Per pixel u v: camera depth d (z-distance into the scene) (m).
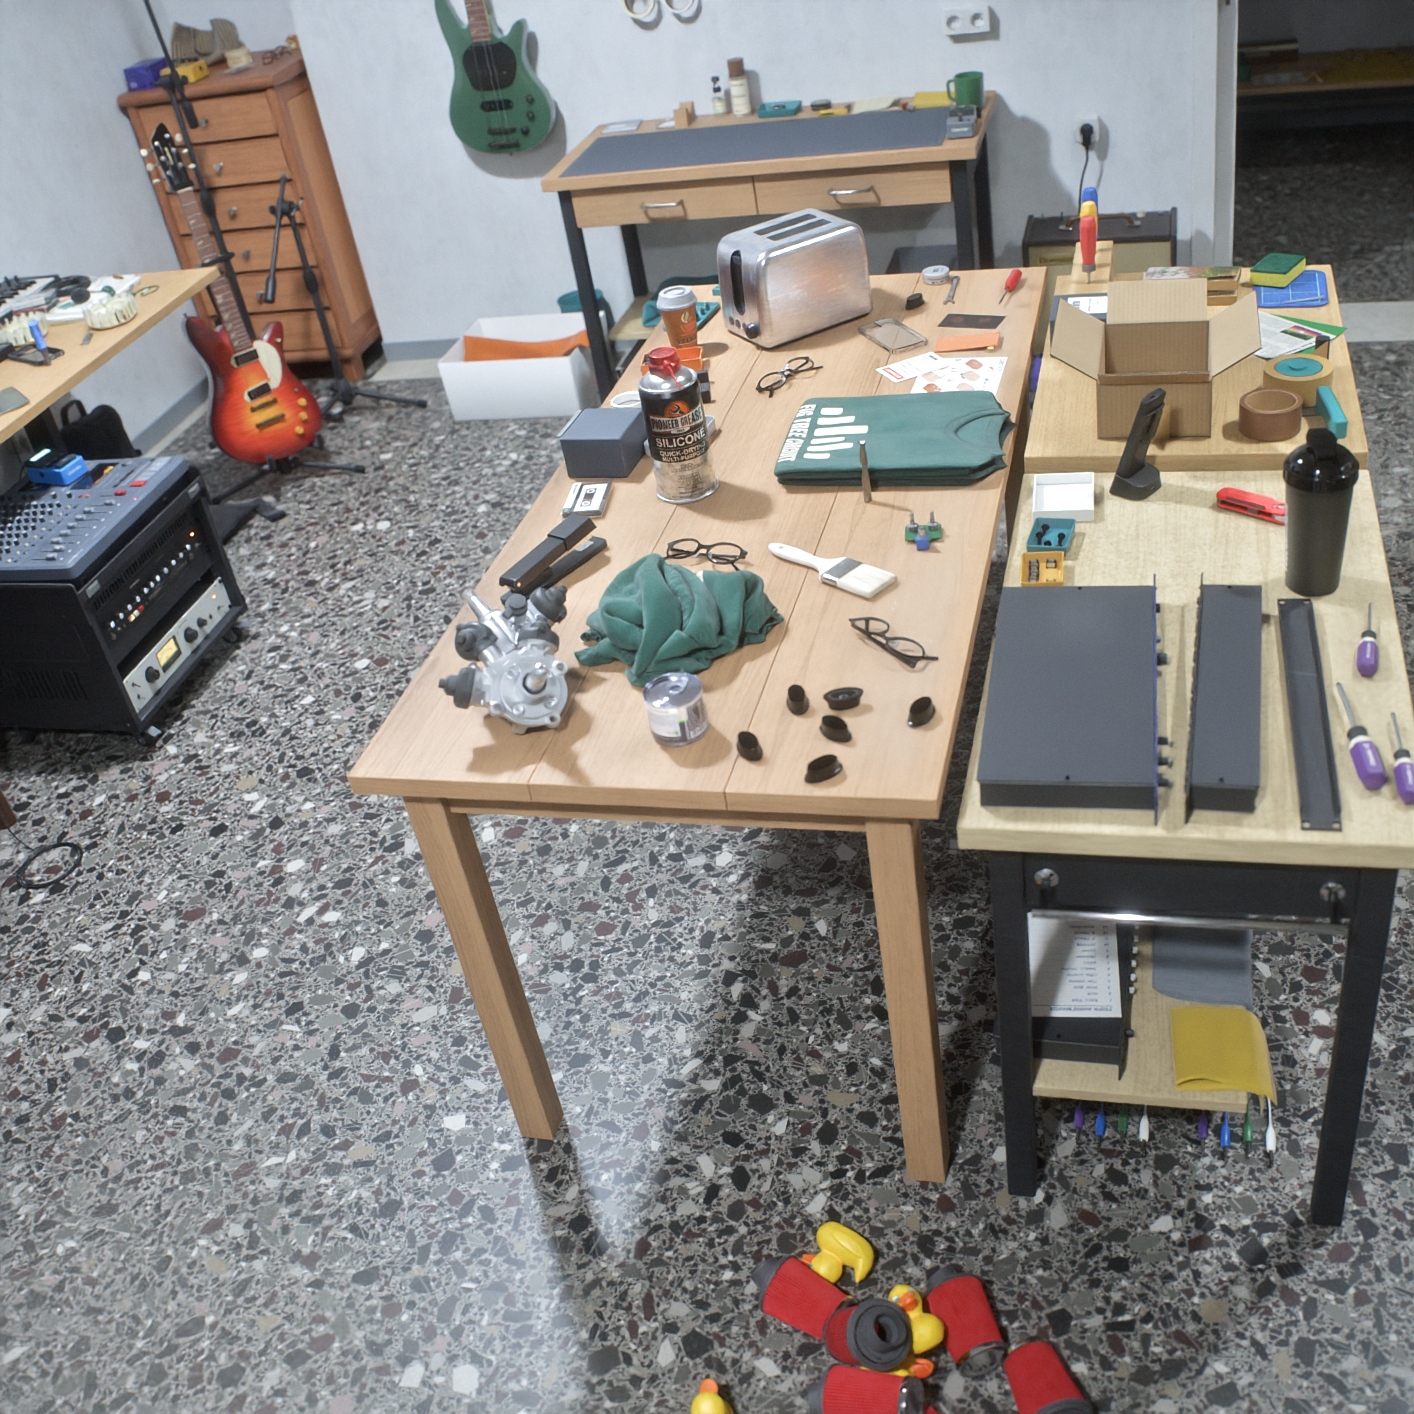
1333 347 2.624
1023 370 2.684
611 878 2.951
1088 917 1.789
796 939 2.738
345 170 4.996
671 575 2.100
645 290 4.922
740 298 2.953
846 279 2.922
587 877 2.964
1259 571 2.128
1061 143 4.389
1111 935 2.239
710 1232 2.264
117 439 4.404
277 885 3.091
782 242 2.850
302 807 3.296
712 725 1.963
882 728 1.902
